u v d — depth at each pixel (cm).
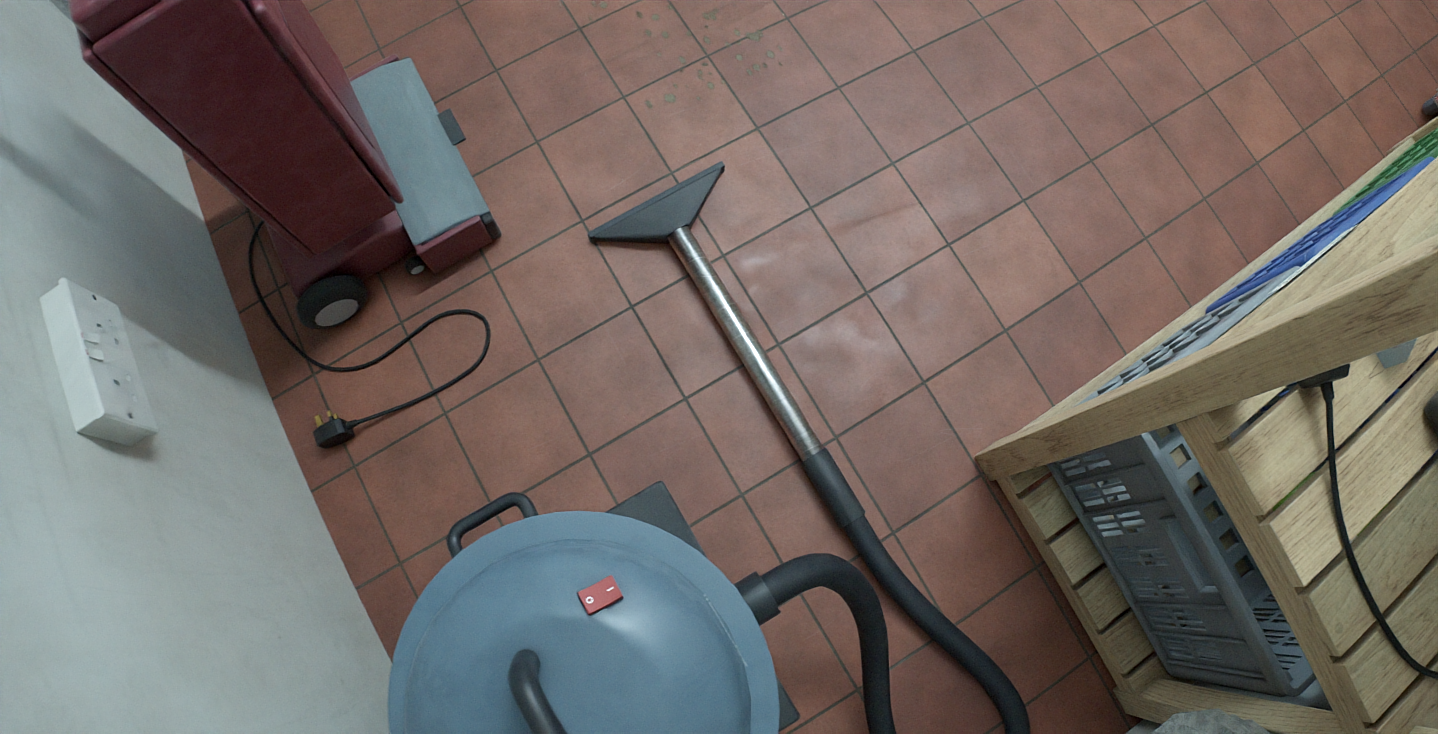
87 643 49.6
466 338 114.2
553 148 121.5
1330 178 124.8
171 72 61.1
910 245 119.0
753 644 69.6
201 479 79.6
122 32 54.7
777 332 115.4
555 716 55.5
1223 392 57.2
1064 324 116.7
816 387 113.6
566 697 60.0
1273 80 129.2
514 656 60.3
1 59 71.8
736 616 70.2
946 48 127.6
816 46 126.9
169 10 55.7
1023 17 129.8
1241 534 62.9
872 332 115.7
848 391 113.6
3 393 53.1
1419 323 37.8
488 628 61.7
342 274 109.3
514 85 124.0
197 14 57.8
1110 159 123.7
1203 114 126.6
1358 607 56.8
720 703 61.9
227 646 67.9
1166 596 90.7
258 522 87.9
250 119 71.9
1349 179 124.9
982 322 116.5
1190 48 129.9
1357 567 57.0
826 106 124.2
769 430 112.0
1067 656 105.3
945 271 118.2
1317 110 128.1
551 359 113.7
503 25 126.8
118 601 55.7
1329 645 56.7
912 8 129.3
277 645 77.1
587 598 62.1
